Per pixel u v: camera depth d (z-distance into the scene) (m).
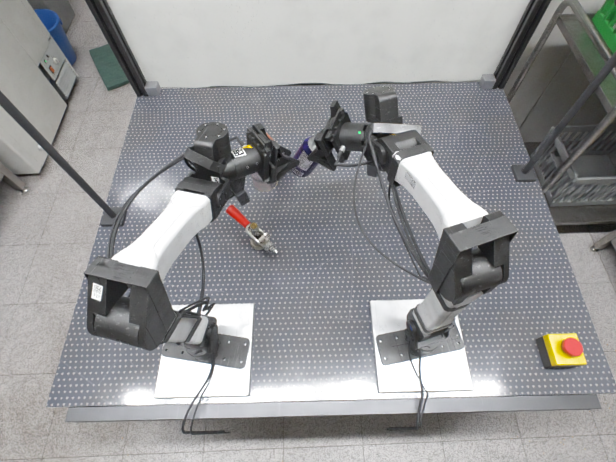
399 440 1.408
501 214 0.513
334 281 0.970
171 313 0.559
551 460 1.374
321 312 0.931
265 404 0.834
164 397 0.827
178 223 0.577
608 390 0.841
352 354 0.882
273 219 1.062
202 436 1.419
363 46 1.198
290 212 1.073
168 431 1.427
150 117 1.257
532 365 0.867
